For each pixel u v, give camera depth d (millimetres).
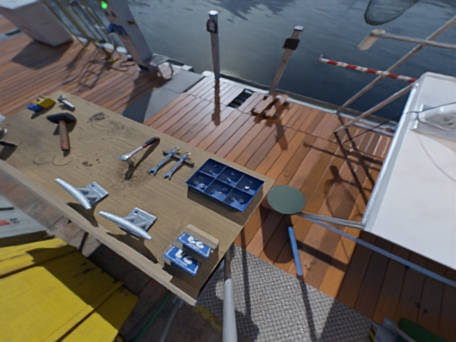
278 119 1698
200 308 977
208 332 925
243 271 1057
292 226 1187
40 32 2315
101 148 645
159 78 2098
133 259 414
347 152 1480
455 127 631
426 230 493
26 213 1283
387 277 1026
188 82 2031
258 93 1904
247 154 1499
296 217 1217
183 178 571
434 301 964
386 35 974
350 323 923
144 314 971
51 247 985
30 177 590
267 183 553
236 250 1117
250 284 1023
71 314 689
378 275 1033
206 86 1994
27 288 706
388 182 573
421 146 639
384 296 981
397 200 540
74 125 709
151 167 596
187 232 441
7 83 2139
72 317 680
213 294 1004
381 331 907
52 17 2314
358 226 561
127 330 939
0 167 560
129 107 1842
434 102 753
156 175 580
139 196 544
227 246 464
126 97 1936
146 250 465
